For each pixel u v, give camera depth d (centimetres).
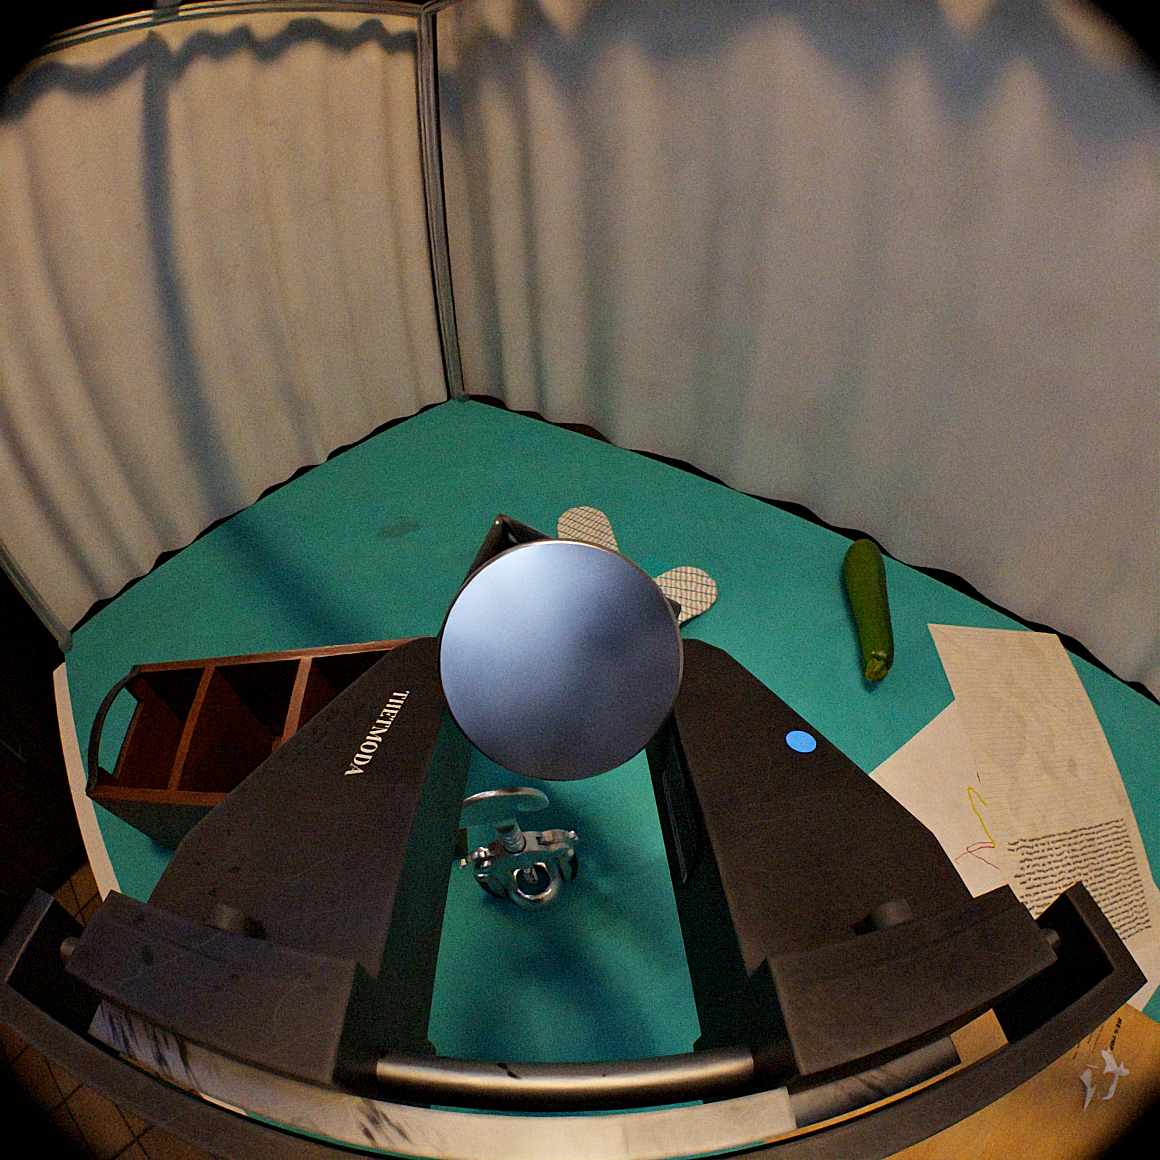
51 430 37.6
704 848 5.9
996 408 41.4
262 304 57.1
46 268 27.7
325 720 7.4
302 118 43.5
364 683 8.4
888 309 43.3
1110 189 19.3
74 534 45.0
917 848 5.2
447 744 8.0
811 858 5.3
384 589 54.8
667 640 7.8
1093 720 37.8
